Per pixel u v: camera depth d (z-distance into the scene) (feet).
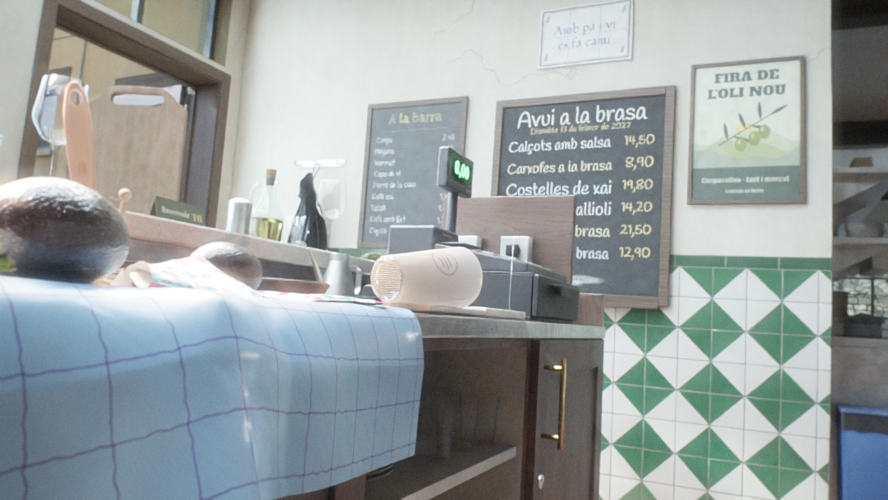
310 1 13.056
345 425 1.918
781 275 8.959
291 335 1.733
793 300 8.857
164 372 1.304
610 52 10.315
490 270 4.794
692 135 9.617
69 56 16.095
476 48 11.364
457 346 3.099
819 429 8.538
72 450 1.147
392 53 12.083
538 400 4.082
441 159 5.707
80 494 1.145
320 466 1.759
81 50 15.918
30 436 1.094
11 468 1.067
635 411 9.522
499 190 10.793
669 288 9.536
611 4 10.408
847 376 9.203
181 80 12.874
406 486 2.906
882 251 9.685
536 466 4.057
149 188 4.710
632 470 9.442
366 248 11.798
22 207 1.283
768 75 9.308
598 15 10.474
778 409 8.769
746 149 9.310
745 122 9.360
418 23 11.926
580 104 10.399
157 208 3.852
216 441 1.342
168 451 1.269
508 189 10.724
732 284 9.197
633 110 10.035
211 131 12.921
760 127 9.269
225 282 1.994
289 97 12.976
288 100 12.977
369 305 2.388
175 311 1.400
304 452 1.689
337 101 12.475
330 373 1.837
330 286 4.389
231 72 13.277
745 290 9.119
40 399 1.111
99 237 1.401
